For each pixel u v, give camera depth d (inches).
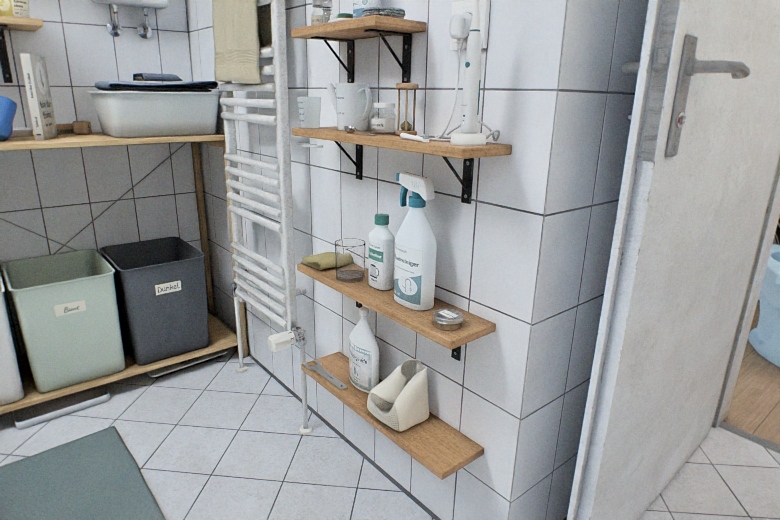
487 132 36.59
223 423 63.73
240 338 74.43
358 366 50.12
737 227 47.76
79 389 65.03
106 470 54.69
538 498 44.81
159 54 74.09
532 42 32.46
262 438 61.16
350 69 47.12
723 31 33.41
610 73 34.99
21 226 68.54
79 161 71.02
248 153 67.43
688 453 57.63
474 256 39.82
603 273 41.76
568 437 45.53
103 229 75.22
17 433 60.59
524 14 32.52
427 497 50.64
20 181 67.19
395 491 53.43
